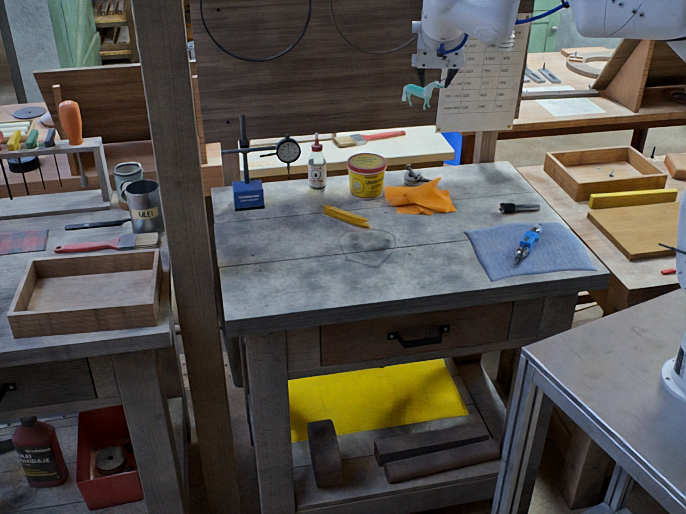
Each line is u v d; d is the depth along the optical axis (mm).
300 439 1898
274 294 1390
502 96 1773
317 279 1434
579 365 1273
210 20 1531
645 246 1604
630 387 1225
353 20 1596
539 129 2067
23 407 1382
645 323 1376
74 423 1968
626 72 2089
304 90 1660
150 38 1148
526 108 2101
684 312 1406
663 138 4163
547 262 1487
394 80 1693
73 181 1842
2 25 3849
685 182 1917
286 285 1416
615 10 1001
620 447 1135
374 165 1685
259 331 1350
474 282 1427
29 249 1540
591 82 2303
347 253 1519
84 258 1424
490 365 2476
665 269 1557
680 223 1048
